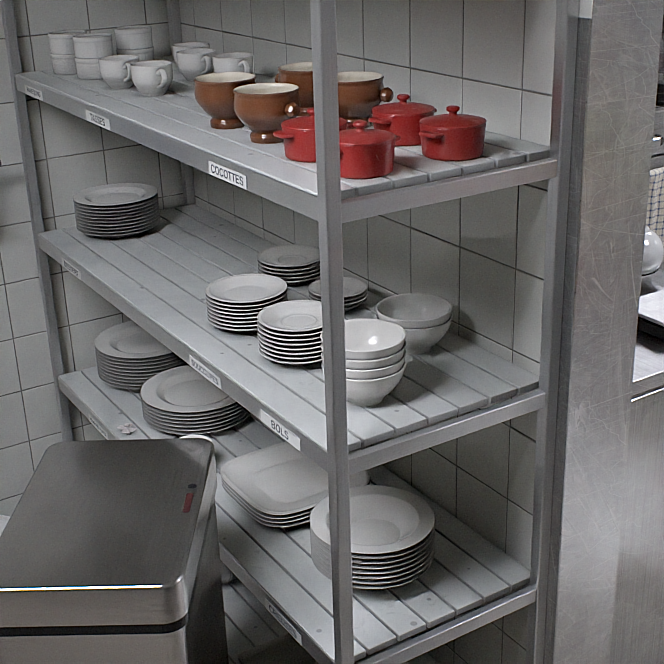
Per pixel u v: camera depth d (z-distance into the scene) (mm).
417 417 1717
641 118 1688
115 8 2709
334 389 1558
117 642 1567
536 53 1683
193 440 1923
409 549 1887
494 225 1868
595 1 1562
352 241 2285
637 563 2236
